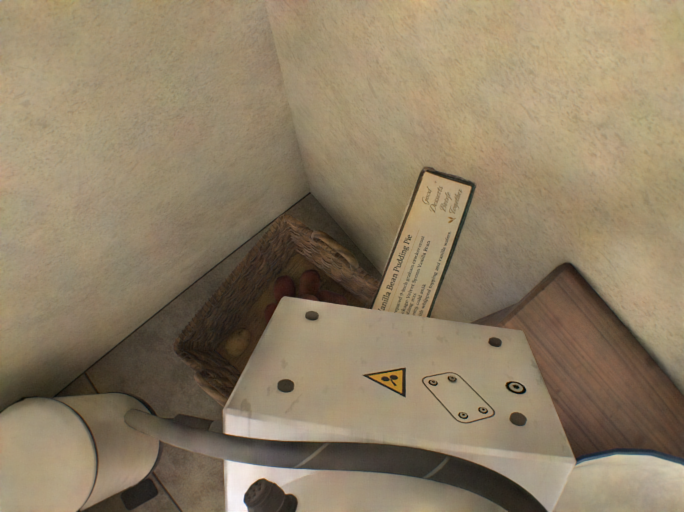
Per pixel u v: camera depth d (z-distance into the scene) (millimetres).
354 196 951
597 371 401
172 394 1219
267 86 787
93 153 628
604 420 392
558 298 415
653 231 307
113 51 516
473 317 824
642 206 301
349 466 117
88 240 784
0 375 923
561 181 361
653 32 212
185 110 694
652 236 311
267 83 780
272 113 868
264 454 125
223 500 1160
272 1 594
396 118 540
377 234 1007
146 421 163
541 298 416
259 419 156
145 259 984
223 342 1237
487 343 215
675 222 283
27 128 515
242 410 157
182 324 1258
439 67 395
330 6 477
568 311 413
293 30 607
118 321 1137
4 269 680
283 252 1200
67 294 870
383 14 407
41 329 901
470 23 323
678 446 385
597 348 405
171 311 1265
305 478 127
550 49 278
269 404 162
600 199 335
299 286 1217
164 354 1241
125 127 633
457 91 398
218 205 1021
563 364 403
